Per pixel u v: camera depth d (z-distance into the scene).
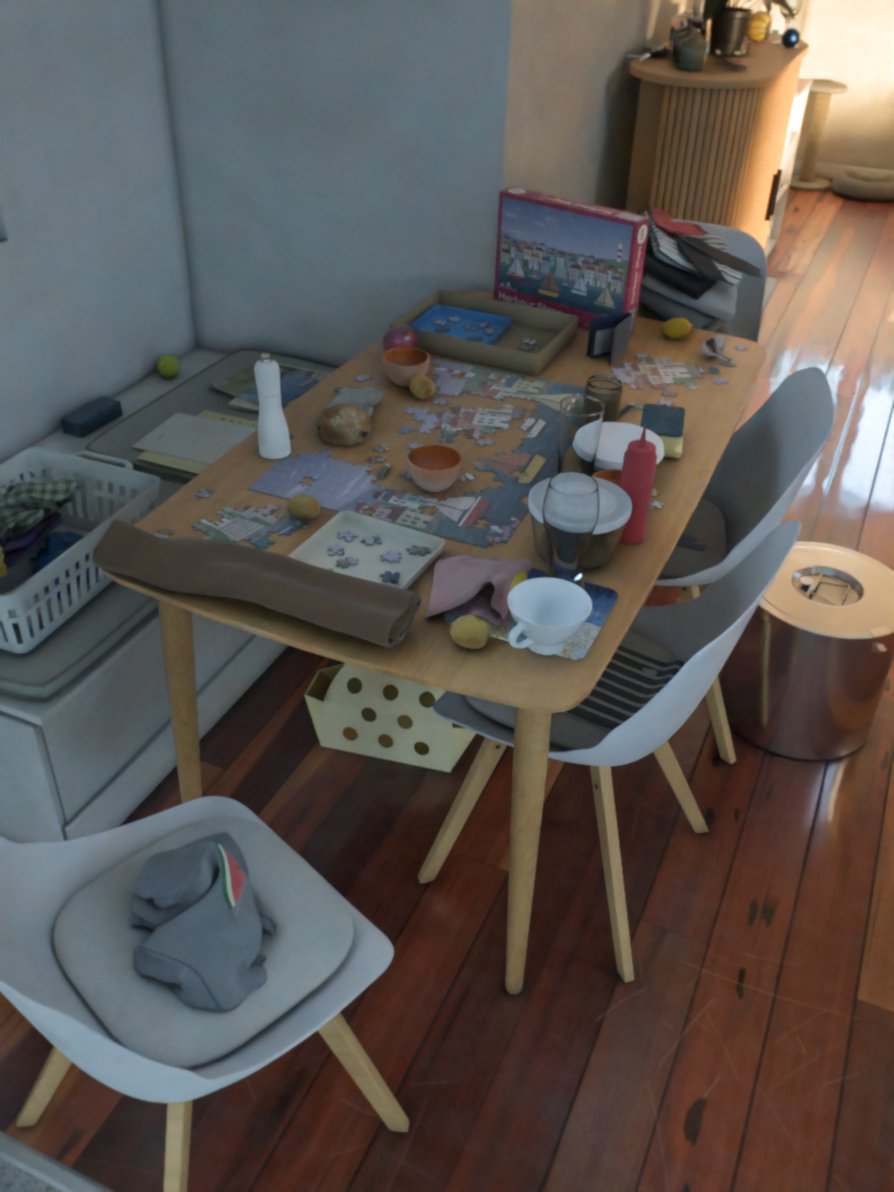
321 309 3.039
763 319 4.721
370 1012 1.904
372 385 2.281
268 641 2.636
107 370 2.944
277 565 1.614
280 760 2.410
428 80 2.576
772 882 2.167
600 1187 1.669
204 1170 1.674
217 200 2.992
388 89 2.628
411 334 2.355
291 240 2.962
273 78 2.735
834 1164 1.709
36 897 1.504
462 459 1.903
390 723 2.377
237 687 2.551
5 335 2.575
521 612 1.560
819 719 2.380
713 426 2.167
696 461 2.043
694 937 2.053
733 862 2.206
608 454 1.922
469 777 2.021
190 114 2.886
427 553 1.751
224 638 2.463
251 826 1.629
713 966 2.002
